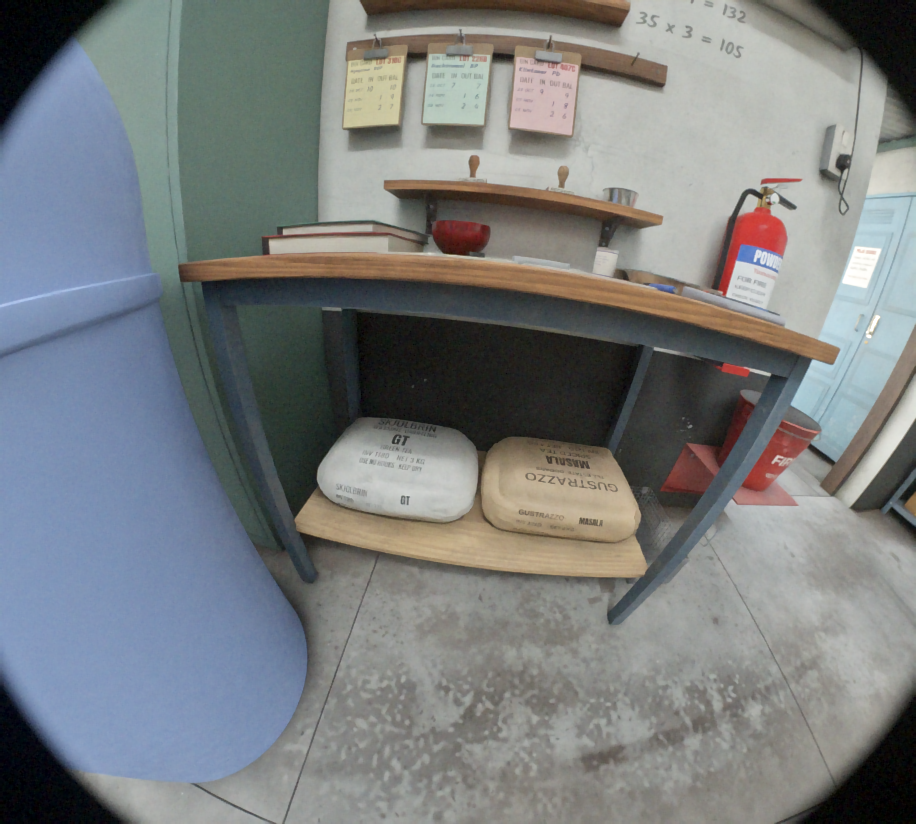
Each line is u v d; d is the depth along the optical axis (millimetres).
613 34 388
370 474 588
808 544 772
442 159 585
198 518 253
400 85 477
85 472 129
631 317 282
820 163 409
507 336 780
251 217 453
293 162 514
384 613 614
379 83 475
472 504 639
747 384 742
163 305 387
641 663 513
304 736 355
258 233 484
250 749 280
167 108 234
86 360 129
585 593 692
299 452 775
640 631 585
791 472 1223
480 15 403
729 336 273
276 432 661
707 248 593
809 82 319
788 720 321
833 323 1281
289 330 659
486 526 641
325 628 557
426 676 496
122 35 164
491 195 544
